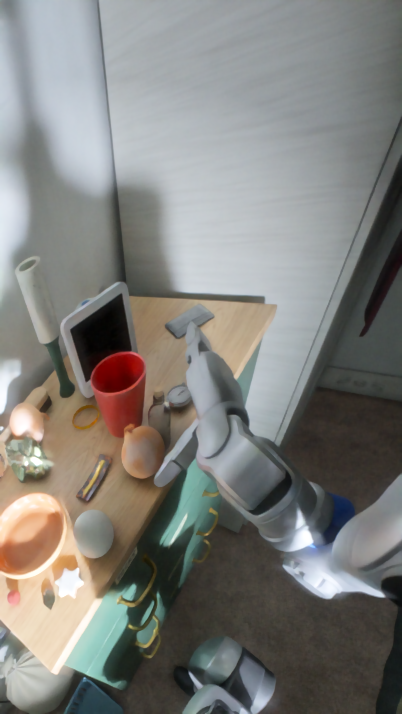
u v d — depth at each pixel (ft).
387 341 4.030
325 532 0.850
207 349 1.103
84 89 1.714
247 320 1.884
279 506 0.810
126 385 1.716
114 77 1.718
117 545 1.443
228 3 1.325
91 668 1.873
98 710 3.754
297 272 1.827
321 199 1.560
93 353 1.831
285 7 1.249
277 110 1.447
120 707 3.342
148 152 1.862
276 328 2.112
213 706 1.129
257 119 1.504
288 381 2.319
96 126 1.857
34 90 1.522
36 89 1.527
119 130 1.874
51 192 1.796
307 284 1.837
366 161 1.393
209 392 0.984
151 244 2.231
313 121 1.406
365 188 1.449
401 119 1.274
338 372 4.610
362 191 1.461
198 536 3.248
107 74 1.727
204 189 1.821
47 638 1.339
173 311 2.173
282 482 0.861
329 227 1.613
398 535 0.404
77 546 1.368
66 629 1.330
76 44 1.591
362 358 4.330
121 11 1.530
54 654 1.296
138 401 1.541
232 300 2.160
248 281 2.017
